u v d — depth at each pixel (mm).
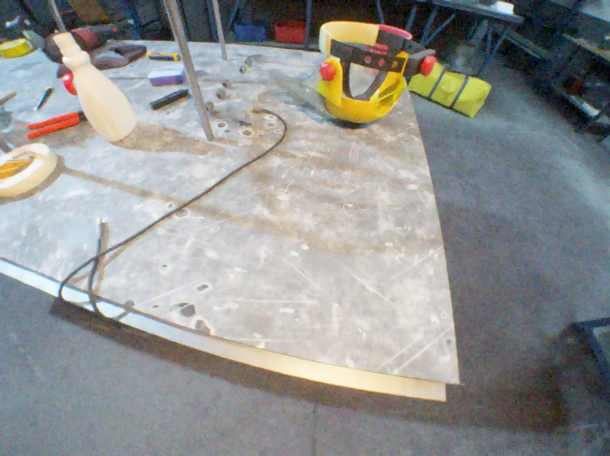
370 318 263
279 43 2394
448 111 2150
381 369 230
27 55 742
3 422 640
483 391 814
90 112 358
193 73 323
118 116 400
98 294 256
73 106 507
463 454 691
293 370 251
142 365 819
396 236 331
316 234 327
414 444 714
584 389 801
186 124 466
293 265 298
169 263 288
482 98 1952
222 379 820
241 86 573
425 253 317
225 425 730
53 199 335
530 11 3046
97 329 877
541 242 1273
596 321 867
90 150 410
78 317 895
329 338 248
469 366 873
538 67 3152
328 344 244
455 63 2379
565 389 806
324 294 278
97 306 257
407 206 366
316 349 241
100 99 357
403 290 284
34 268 265
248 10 2508
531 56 3272
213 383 809
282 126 473
